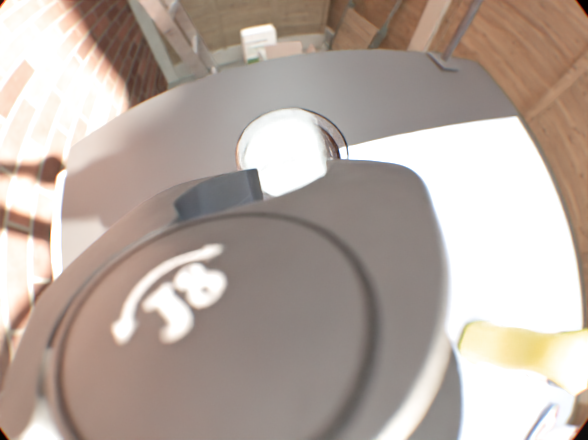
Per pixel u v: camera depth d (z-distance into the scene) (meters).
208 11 0.999
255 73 0.274
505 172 0.240
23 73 0.170
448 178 0.230
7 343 0.105
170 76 1.376
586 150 0.207
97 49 0.488
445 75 0.302
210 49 1.321
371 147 0.237
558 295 0.176
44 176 0.305
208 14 1.022
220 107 0.253
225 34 1.236
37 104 0.252
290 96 0.259
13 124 0.182
